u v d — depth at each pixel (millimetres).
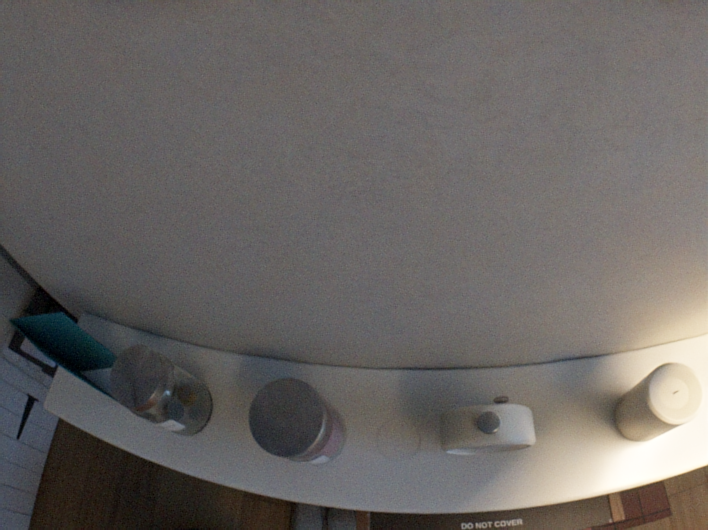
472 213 240
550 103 196
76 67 147
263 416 263
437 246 258
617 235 273
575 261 288
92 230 231
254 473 265
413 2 158
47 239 239
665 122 212
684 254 306
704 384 397
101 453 654
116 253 251
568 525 554
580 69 186
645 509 881
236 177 206
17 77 140
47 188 198
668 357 432
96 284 290
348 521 763
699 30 179
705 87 201
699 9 172
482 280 291
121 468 651
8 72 136
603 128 210
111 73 154
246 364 370
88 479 539
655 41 181
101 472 593
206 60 160
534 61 181
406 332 343
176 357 347
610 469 317
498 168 219
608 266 299
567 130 208
